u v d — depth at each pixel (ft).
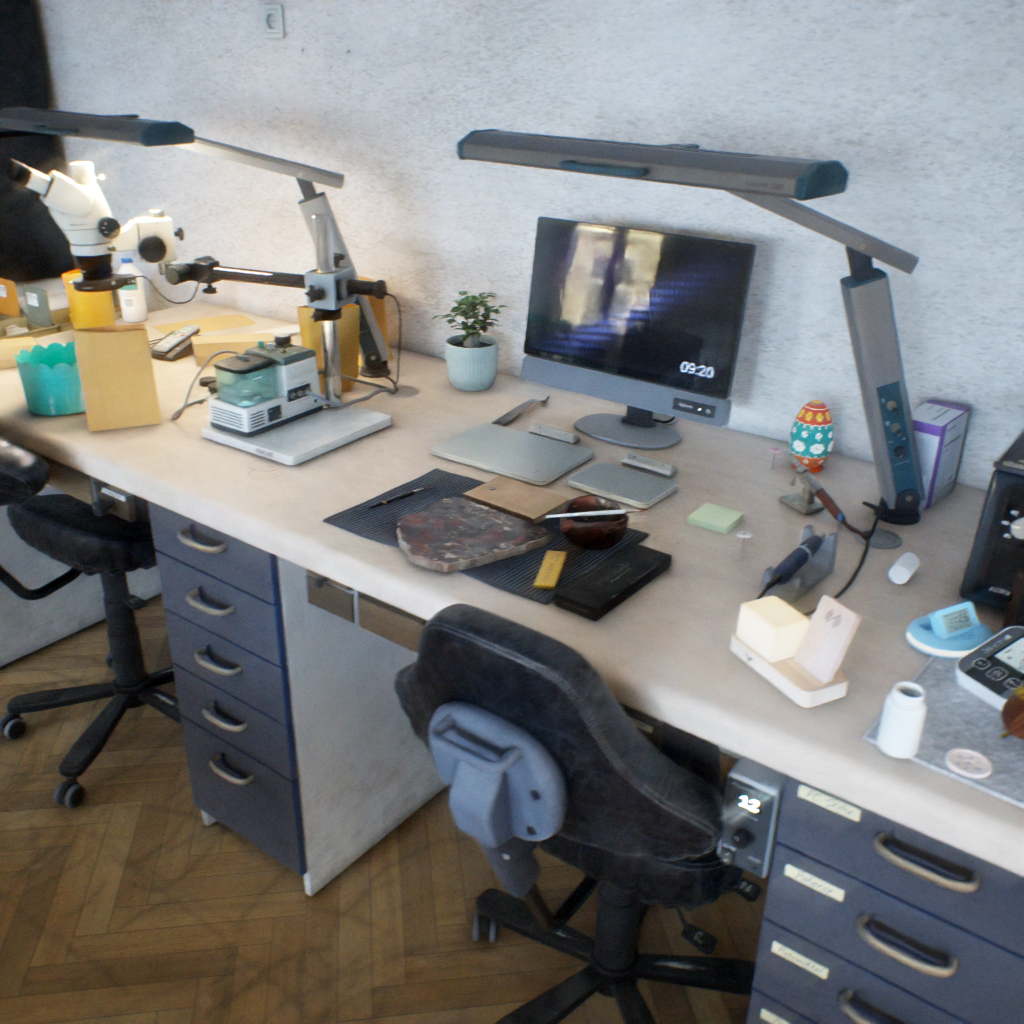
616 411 7.872
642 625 5.011
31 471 6.756
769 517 6.161
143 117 10.534
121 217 11.350
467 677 4.410
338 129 8.953
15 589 7.857
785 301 6.989
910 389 6.671
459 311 7.900
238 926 7.191
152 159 10.674
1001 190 5.963
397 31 8.216
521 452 6.956
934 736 4.217
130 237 7.604
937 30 5.889
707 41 6.720
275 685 6.634
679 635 4.932
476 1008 6.608
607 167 4.924
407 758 7.958
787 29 6.389
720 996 6.713
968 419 6.510
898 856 4.031
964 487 6.611
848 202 6.514
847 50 6.218
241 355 7.063
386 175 8.793
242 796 7.417
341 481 6.578
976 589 5.144
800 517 6.166
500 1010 6.596
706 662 4.721
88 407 7.288
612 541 5.639
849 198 6.502
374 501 6.263
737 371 7.386
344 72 8.695
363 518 6.050
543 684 4.103
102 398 7.308
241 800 7.447
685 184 4.800
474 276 8.574
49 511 8.034
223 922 7.221
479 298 8.621
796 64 6.427
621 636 4.917
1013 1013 4.073
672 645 4.850
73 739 9.064
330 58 8.738
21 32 10.811
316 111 9.040
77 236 7.370
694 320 6.708
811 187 4.423
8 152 11.032
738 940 7.131
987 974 4.086
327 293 7.167
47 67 11.257
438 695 4.670
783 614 4.619
